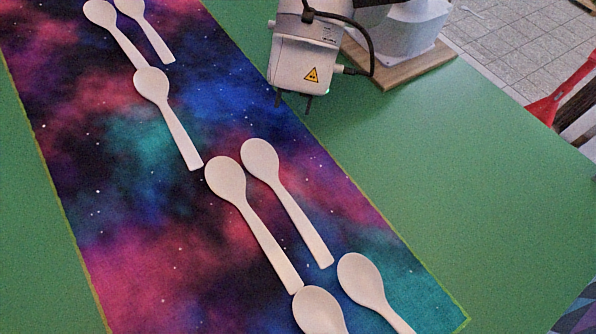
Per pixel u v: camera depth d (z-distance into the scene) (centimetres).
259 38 61.3
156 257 37.9
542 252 44.1
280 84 39.0
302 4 35.2
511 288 40.9
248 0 67.4
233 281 37.5
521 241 44.7
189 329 34.4
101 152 44.5
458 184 48.6
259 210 42.6
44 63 51.8
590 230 46.9
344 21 35.2
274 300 36.9
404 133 52.8
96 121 47.1
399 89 58.3
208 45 58.5
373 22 37.9
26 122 45.6
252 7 66.3
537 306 40.1
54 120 46.3
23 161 42.5
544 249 44.4
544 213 47.6
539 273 42.4
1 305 33.7
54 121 46.2
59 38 55.1
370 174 47.8
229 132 48.8
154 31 57.3
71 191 41.0
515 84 210.0
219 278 37.5
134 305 35.0
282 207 43.2
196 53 57.0
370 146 50.5
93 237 38.3
